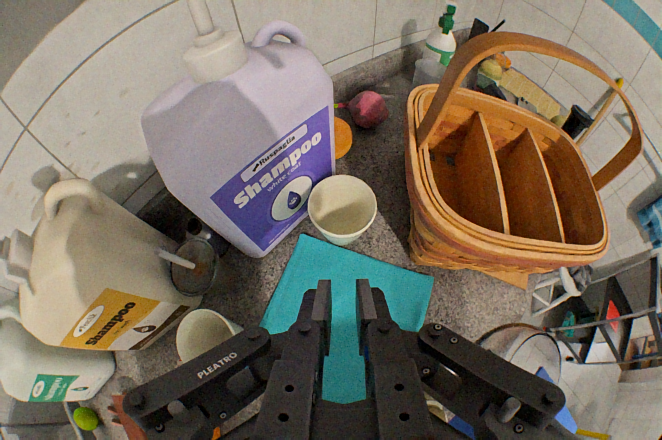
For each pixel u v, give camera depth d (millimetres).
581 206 212
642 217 284
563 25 309
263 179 205
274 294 292
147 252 207
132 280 160
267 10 230
